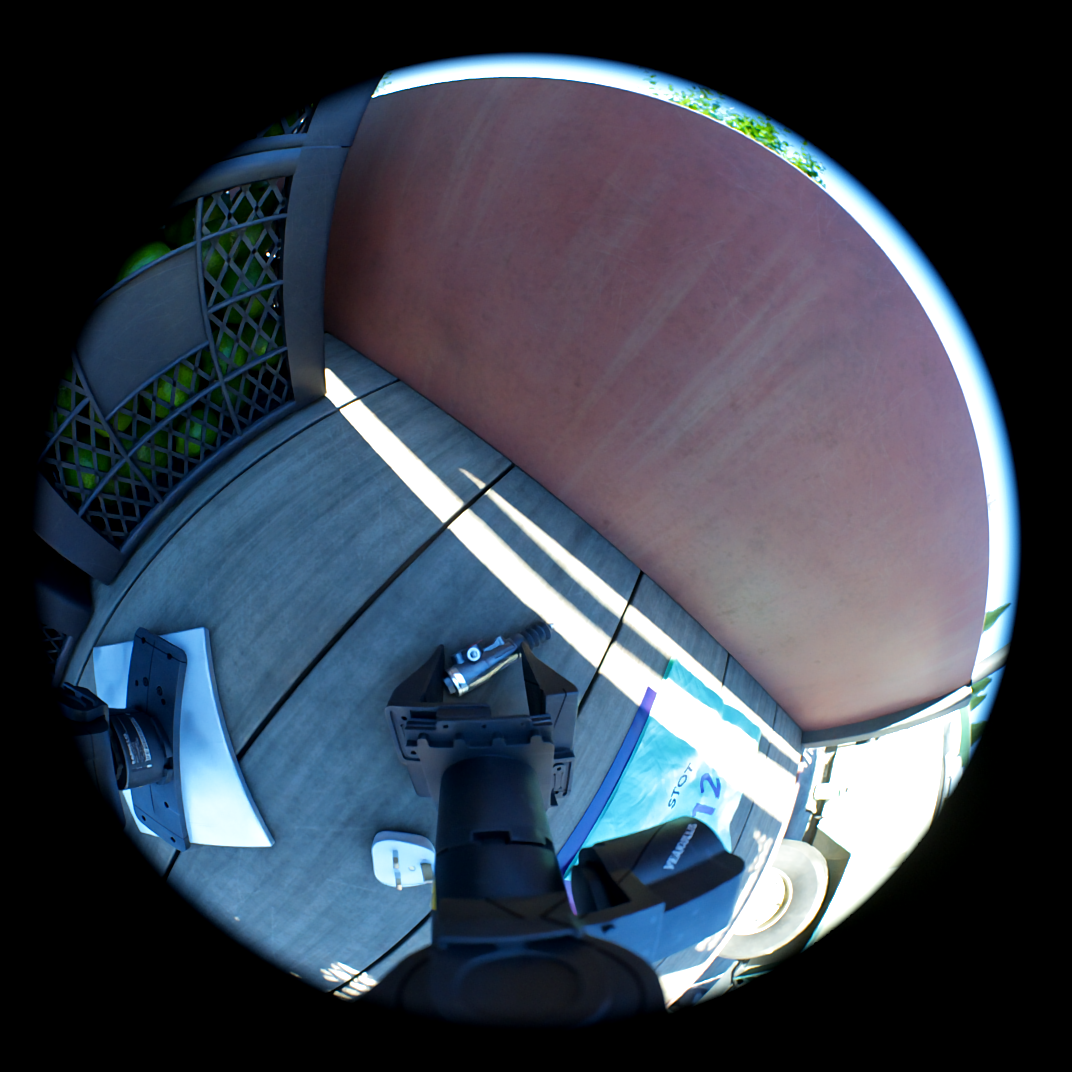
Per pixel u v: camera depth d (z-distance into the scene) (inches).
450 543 10.88
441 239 7.07
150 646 3.82
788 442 6.54
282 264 4.42
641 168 2.96
